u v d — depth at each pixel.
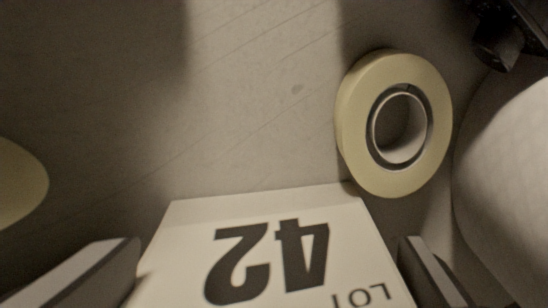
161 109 0.126
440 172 0.183
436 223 0.190
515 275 0.145
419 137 0.155
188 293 0.092
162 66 0.124
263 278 0.100
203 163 0.136
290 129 0.147
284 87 0.142
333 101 0.152
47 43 0.114
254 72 0.137
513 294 0.157
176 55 0.125
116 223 0.129
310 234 0.122
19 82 0.115
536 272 0.130
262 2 0.132
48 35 0.114
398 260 0.116
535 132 0.138
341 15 0.145
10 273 0.125
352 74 0.145
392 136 0.167
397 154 0.157
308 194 0.148
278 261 0.107
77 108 0.118
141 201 0.130
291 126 0.147
